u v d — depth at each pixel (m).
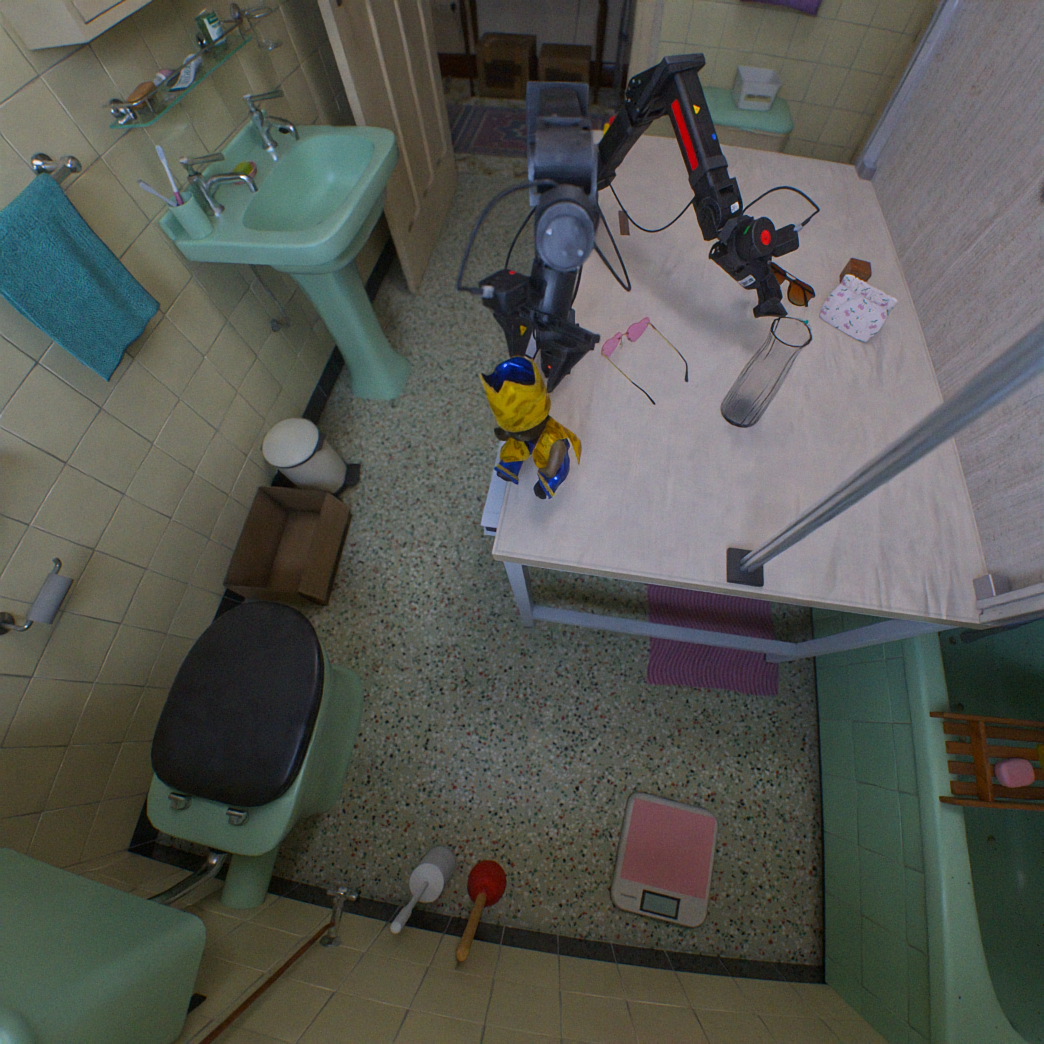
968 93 0.806
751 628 1.444
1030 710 1.141
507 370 0.599
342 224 1.015
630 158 1.180
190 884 0.807
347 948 0.895
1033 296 0.657
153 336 1.008
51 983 0.392
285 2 1.165
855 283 0.836
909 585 0.690
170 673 1.190
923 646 0.916
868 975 0.866
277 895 1.051
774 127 1.687
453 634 1.433
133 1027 0.456
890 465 0.375
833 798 1.121
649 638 1.433
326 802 1.190
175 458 1.128
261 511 1.438
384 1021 0.701
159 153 0.871
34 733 0.833
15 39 0.606
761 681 1.375
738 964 1.055
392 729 1.316
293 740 0.901
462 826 1.215
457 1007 0.772
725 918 1.126
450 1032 0.703
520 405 0.555
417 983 0.823
